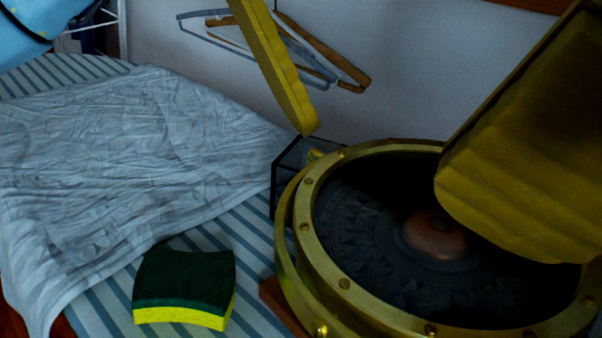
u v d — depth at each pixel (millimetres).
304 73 764
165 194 547
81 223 489
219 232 493
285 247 299
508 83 198
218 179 581
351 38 824
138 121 718
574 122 173
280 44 418
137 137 672
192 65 1217
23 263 435
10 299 549
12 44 363
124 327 371
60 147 633
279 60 420
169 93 821
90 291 405
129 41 1470
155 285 386
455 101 695
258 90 1034
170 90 832
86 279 405
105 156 619
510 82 197
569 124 176
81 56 980
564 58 159
